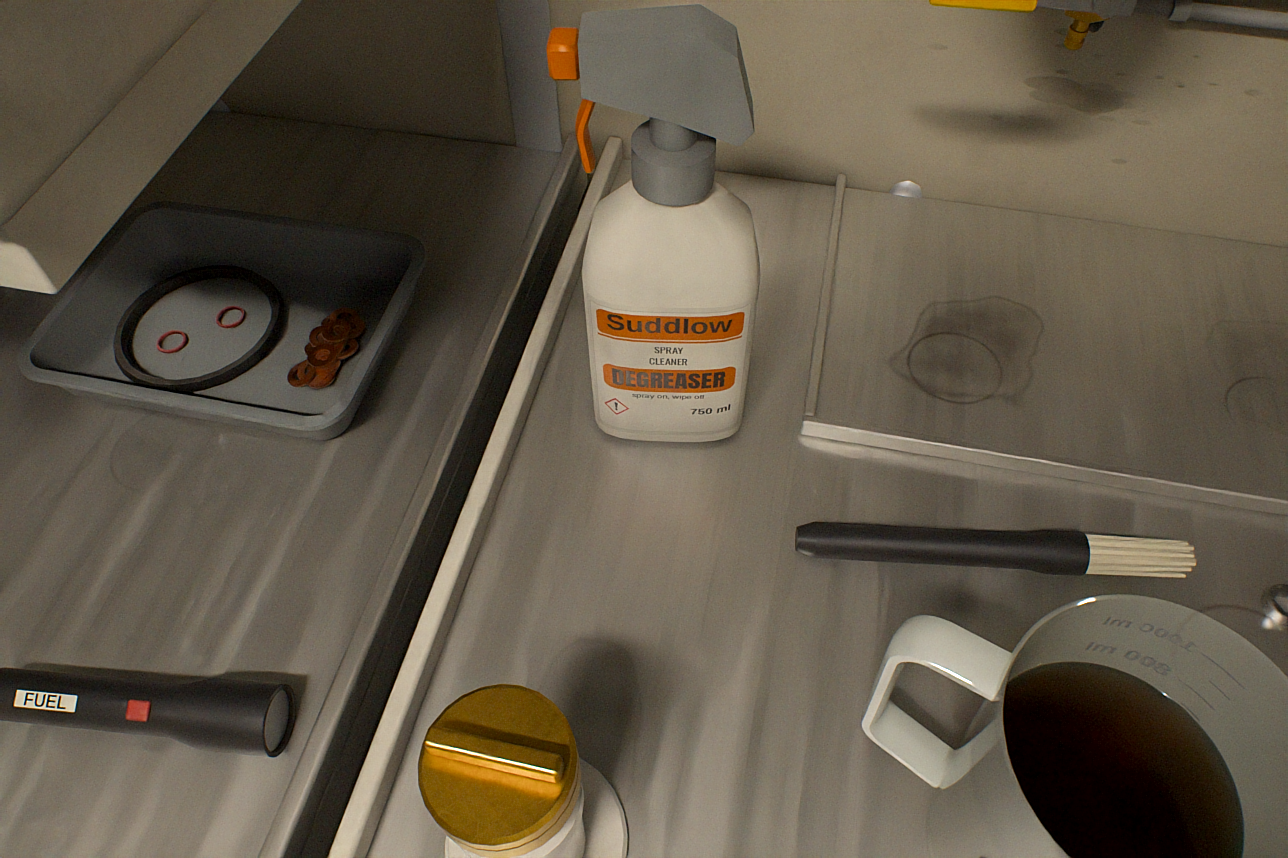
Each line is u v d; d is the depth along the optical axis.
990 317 0.633
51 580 0.525
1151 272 0.656
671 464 0.564
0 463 0.575
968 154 0.673
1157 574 0.502
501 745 0.317
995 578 0.514
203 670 0.491
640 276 0.458
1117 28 0.575
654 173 0.416
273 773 0.458
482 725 0.333
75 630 0.506
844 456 0.566
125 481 0.565
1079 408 0.584
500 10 0.660
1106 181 0.664
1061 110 0.628
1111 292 0.645
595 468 0.564
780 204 0.707
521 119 0.734
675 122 0.400
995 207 0.704
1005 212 0.697
